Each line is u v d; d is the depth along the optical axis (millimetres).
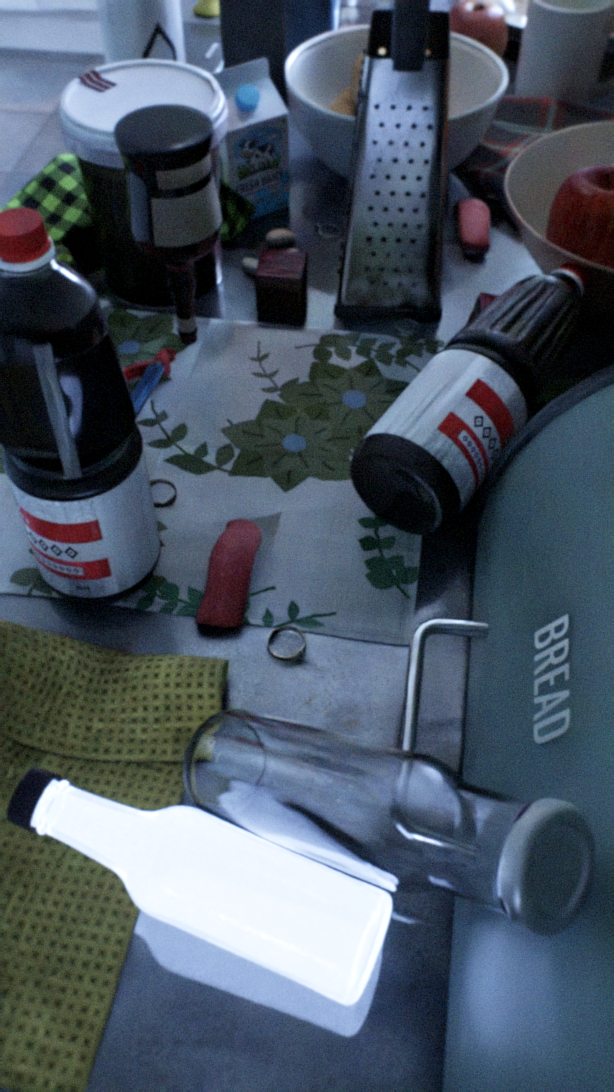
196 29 1044
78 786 488
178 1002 423
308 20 920
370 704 519
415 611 559
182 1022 417
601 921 330
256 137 778
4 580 575
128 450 496
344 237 700
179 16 876
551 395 658
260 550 587
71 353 431
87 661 528
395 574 575
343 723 511
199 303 752
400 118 631
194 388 685
